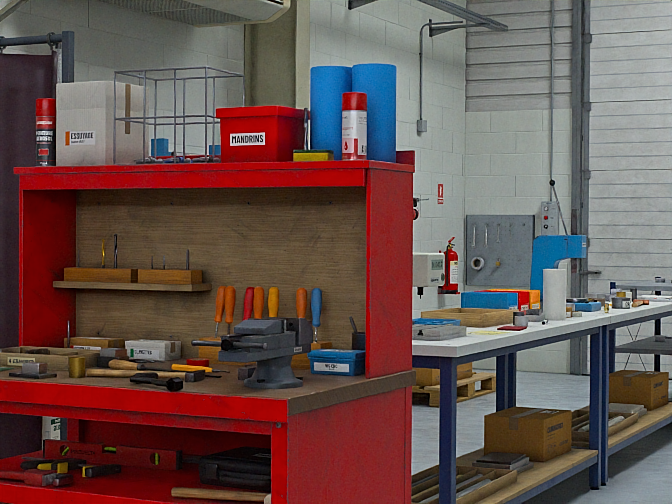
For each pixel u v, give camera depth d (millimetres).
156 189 4019
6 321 4472
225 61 8915
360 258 3724
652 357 11922
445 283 12165
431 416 9425
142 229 4042
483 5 12699
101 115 3833
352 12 10607
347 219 3741
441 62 12261
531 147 12502
